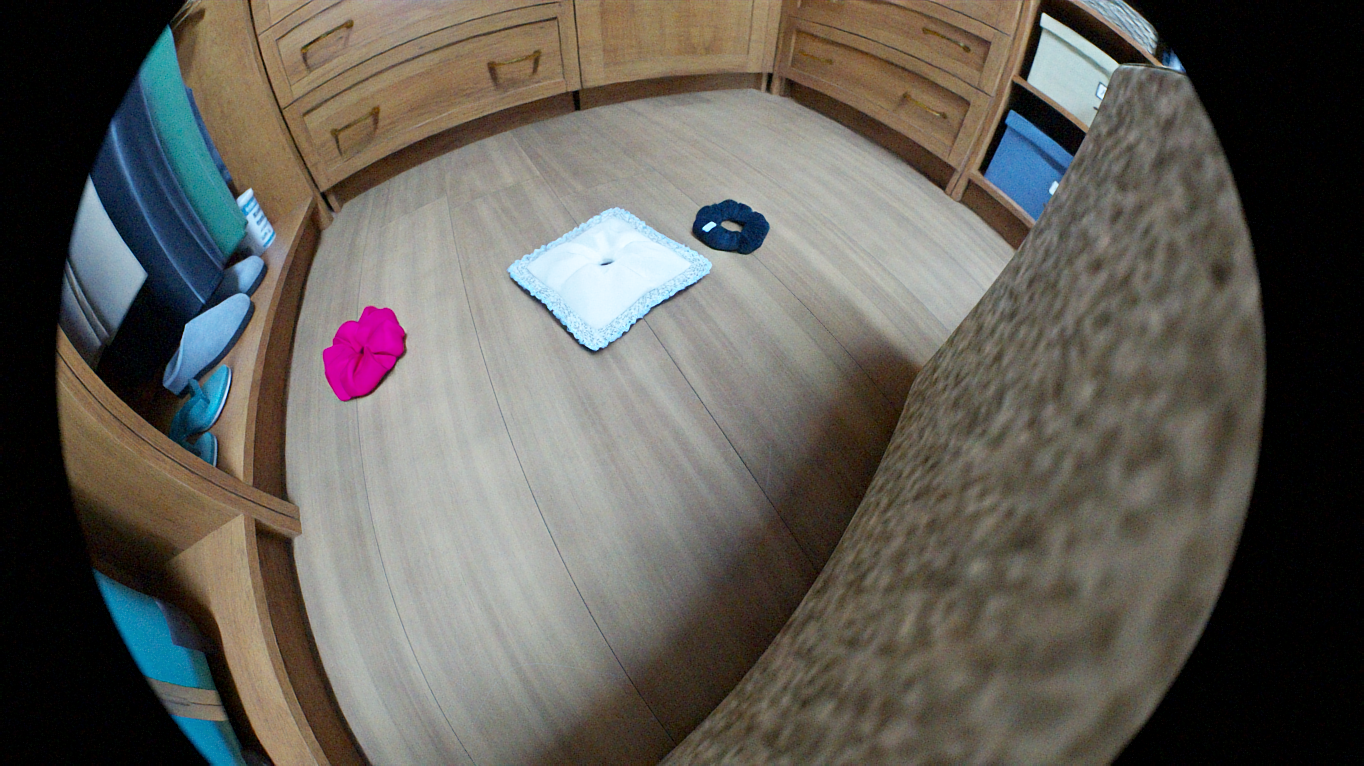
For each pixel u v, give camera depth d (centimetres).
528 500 32.0
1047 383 9.6
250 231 37.7
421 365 39.9
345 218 61.8
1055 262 11.5
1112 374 5.5
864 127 81.5
